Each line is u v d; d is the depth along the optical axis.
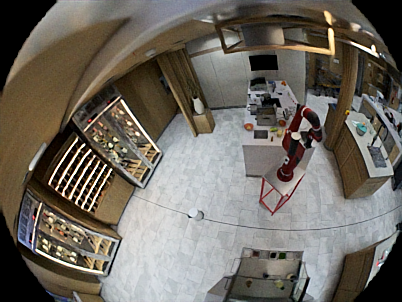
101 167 2.390
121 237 2.237
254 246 1.582
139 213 2.623
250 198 2.163
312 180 1.888
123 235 2.289
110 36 0.200
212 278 1.385
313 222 1.422
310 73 3.352
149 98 3.900
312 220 1.452
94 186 2.311
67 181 1.557
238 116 3.876
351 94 1.018
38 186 0.857
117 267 1.693
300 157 0.930
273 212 1.669
